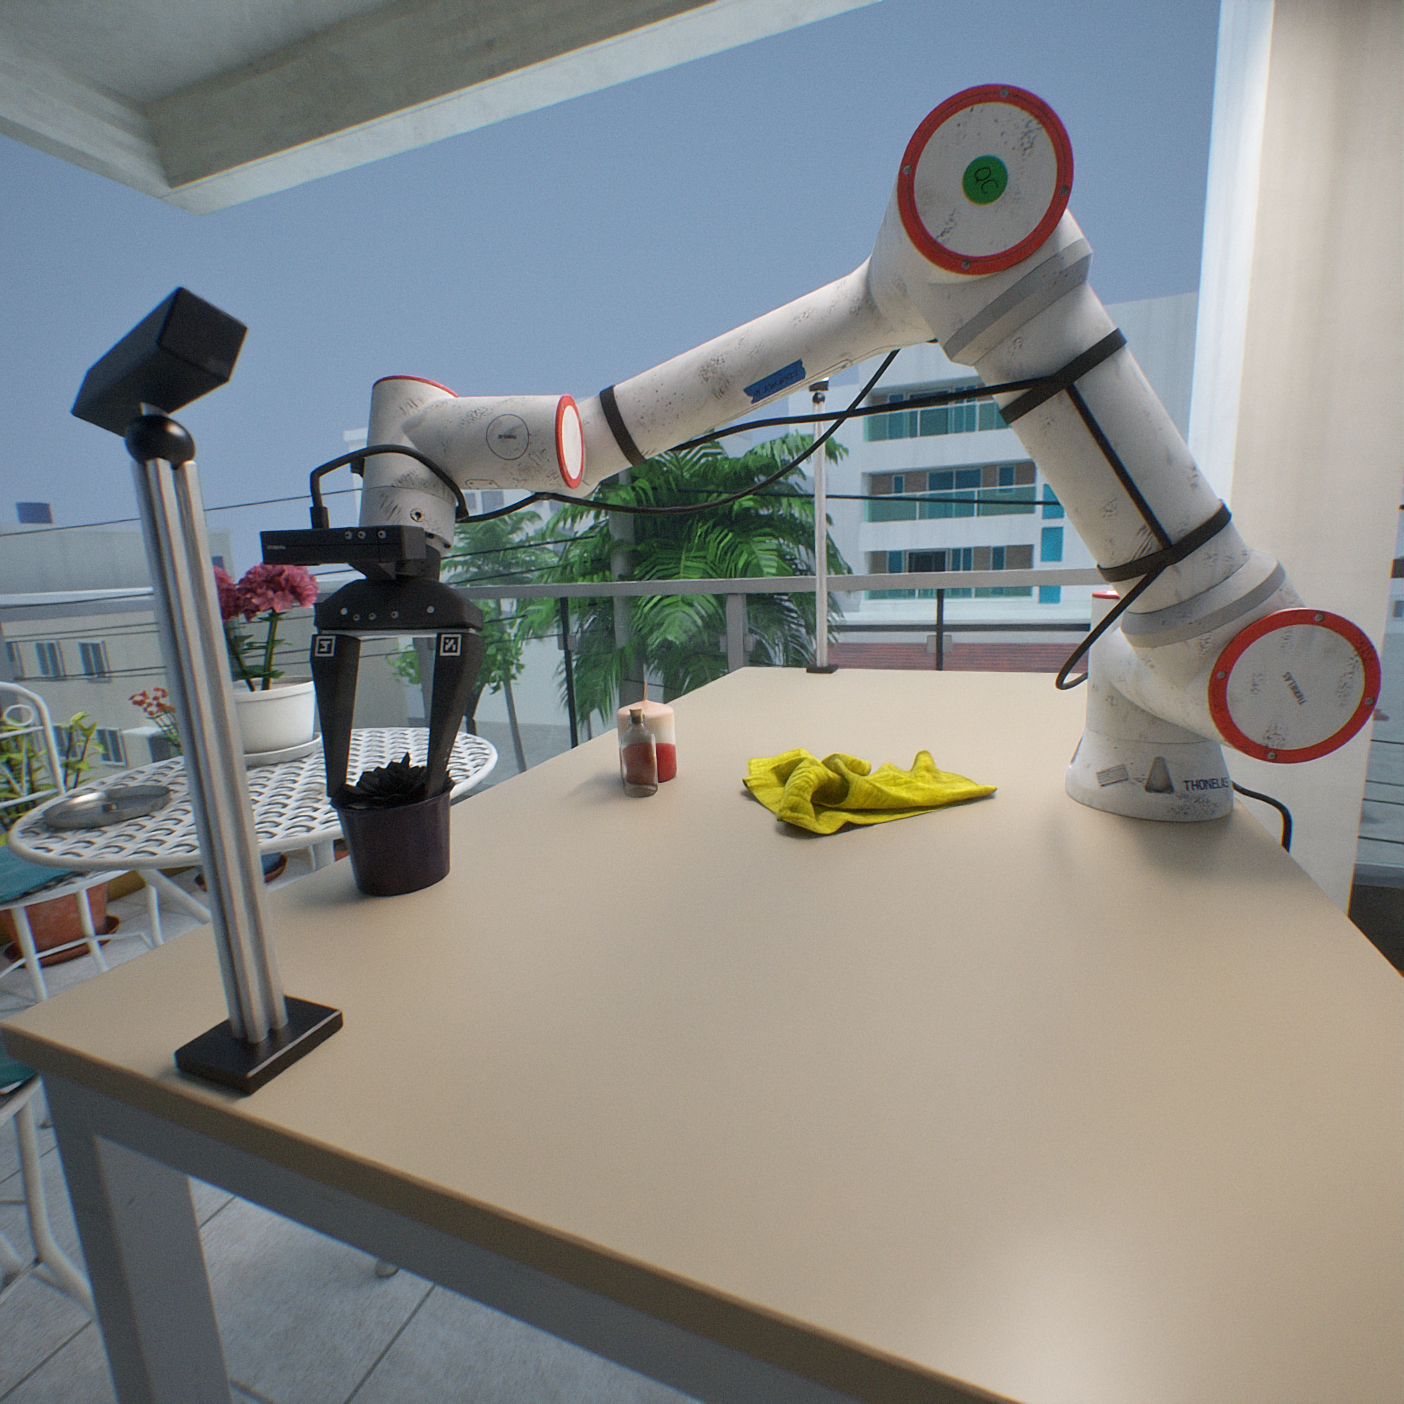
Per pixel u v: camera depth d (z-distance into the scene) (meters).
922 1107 0.347
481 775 1.145
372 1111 0.359
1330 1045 0.376
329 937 0.532
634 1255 0.279
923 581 1.759
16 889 1.328
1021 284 0.500
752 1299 0.261
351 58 1.904
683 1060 0.386
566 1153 0.329
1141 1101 0.344
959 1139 0.327
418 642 2.380
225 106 2.078
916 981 0.447
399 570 0.608
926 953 0.478
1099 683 0.722
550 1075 0.379
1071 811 0.716
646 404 0.690
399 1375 0.918
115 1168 0.459
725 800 0.792
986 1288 0.261
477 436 0.609
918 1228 0.285
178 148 2.204
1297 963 0.449
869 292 0.652
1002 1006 0.419
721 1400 0.286
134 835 0.935
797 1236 0.284
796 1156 0.322
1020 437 0.574
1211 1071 0.362
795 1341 0.254
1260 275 1.223
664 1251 0.280
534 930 0.530
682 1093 0.362
